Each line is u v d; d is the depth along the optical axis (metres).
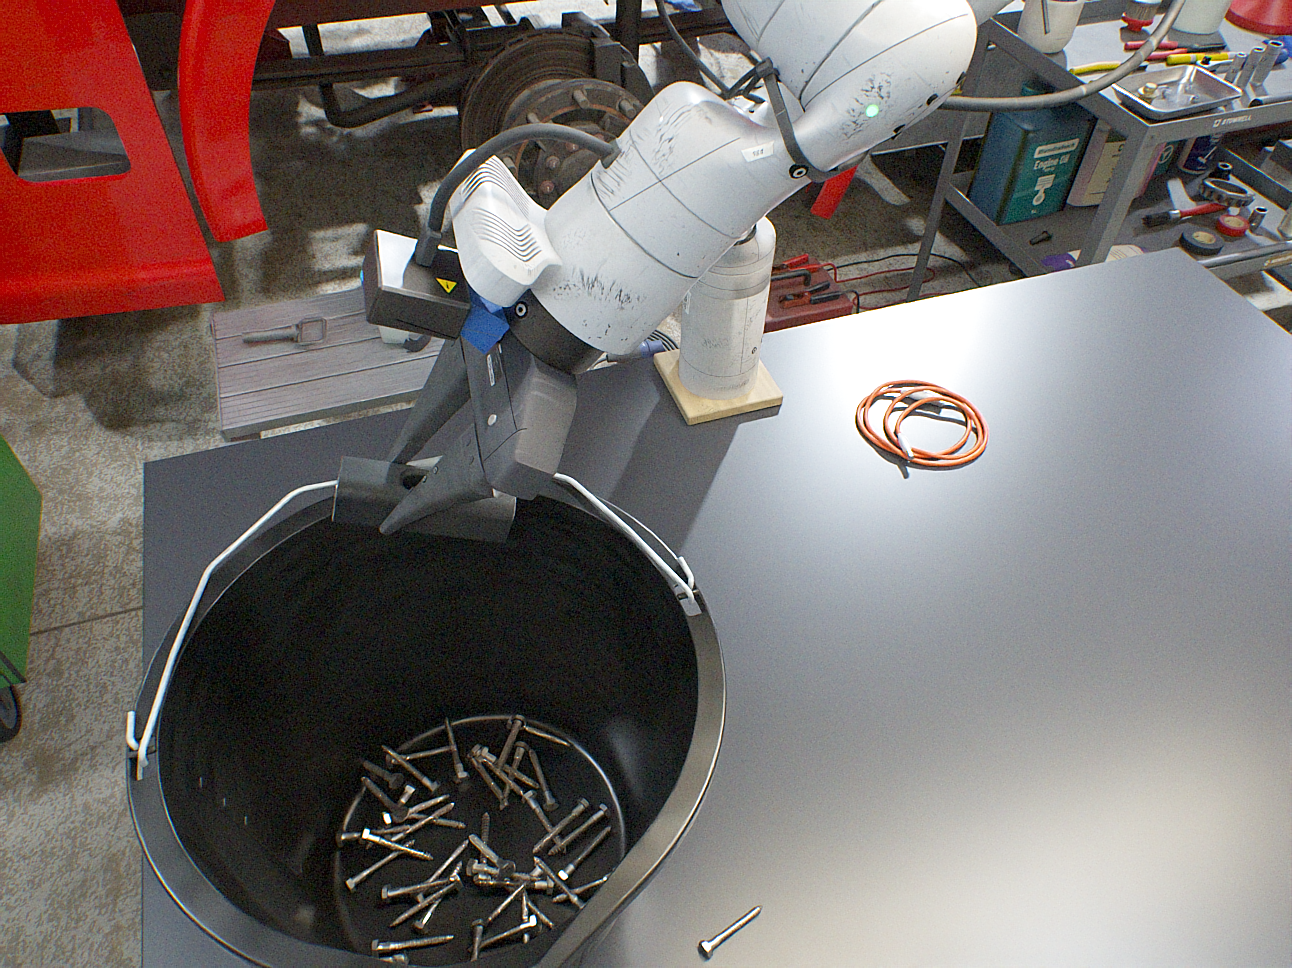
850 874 0.741
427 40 3.399
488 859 0.726
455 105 3.489
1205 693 0.859
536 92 1.936
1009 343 1.199
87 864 1.595
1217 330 1.227
